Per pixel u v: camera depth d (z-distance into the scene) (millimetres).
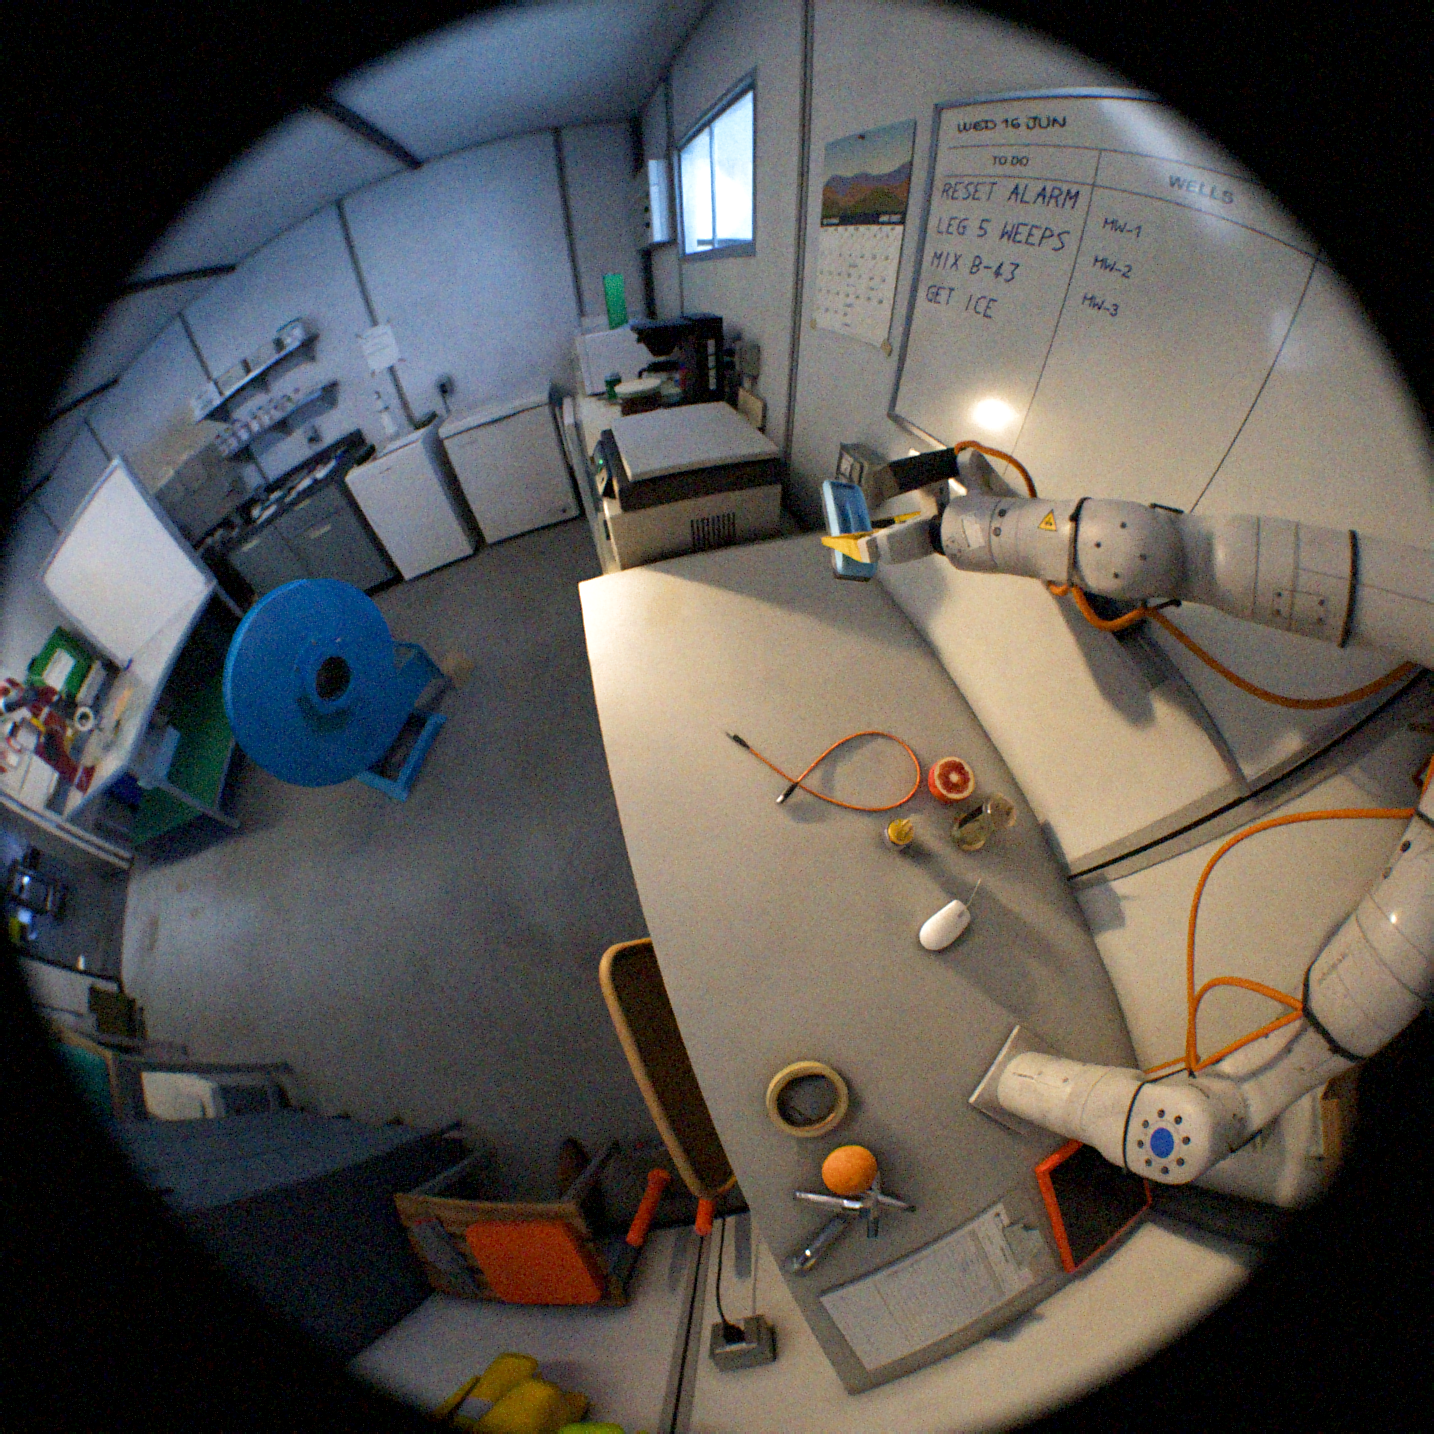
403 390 1568
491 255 1150
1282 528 91
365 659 1187
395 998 1008
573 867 1309
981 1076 380
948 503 350
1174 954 310
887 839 533
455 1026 992
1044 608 465
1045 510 240
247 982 878
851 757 634
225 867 1138
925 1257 231
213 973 836
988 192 186
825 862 551
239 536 1248
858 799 598
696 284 1106
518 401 1623
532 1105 883
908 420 553
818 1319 186
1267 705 188
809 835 572
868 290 477
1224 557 129
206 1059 576
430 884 1245
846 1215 290
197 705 1435
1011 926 487
